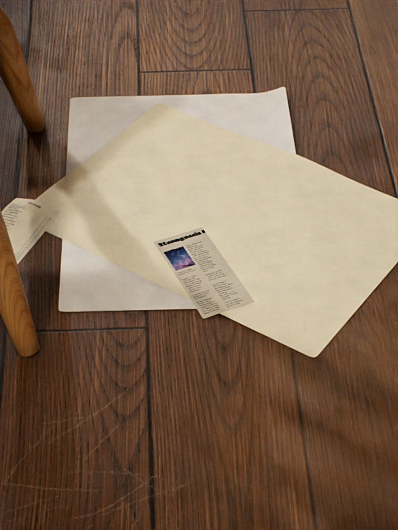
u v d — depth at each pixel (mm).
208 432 1444
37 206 1711
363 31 2028
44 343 1542
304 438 1438
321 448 1427
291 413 1464
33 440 1435
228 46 1997
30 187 1751
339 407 1470
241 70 1951
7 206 1712
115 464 1411
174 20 2050
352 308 1583
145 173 1769
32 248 1663
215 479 1396
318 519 1359
